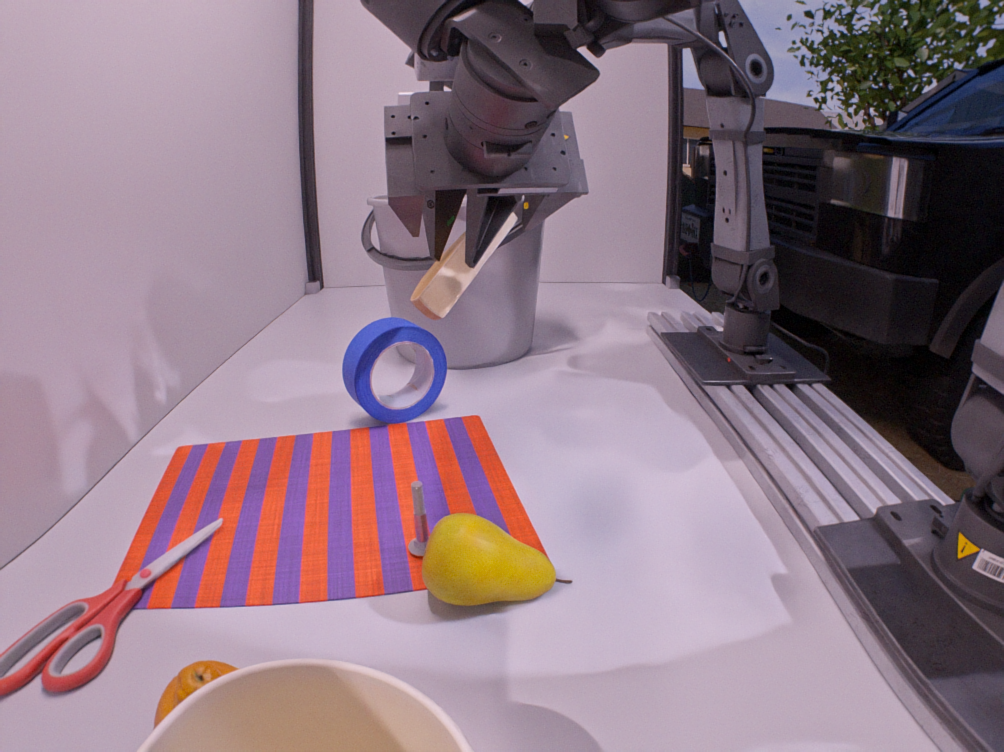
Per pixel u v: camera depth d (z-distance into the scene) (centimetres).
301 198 119.4
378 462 56.0
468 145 30.9
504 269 74.6
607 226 126.3
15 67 38.0
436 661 32.8
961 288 142.4
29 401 39.9
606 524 46.5
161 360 64.9
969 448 25.9
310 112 112.1
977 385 26.5
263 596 37.1
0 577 35.5
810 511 40.3
